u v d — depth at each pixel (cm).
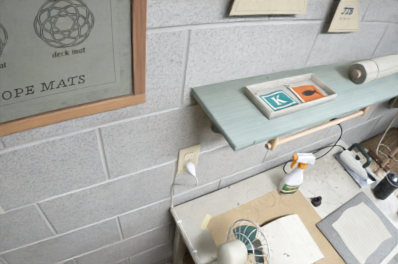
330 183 114.6
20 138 49.0
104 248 98.0
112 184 73.4
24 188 58.1
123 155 67.5
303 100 64.2
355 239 94.7
